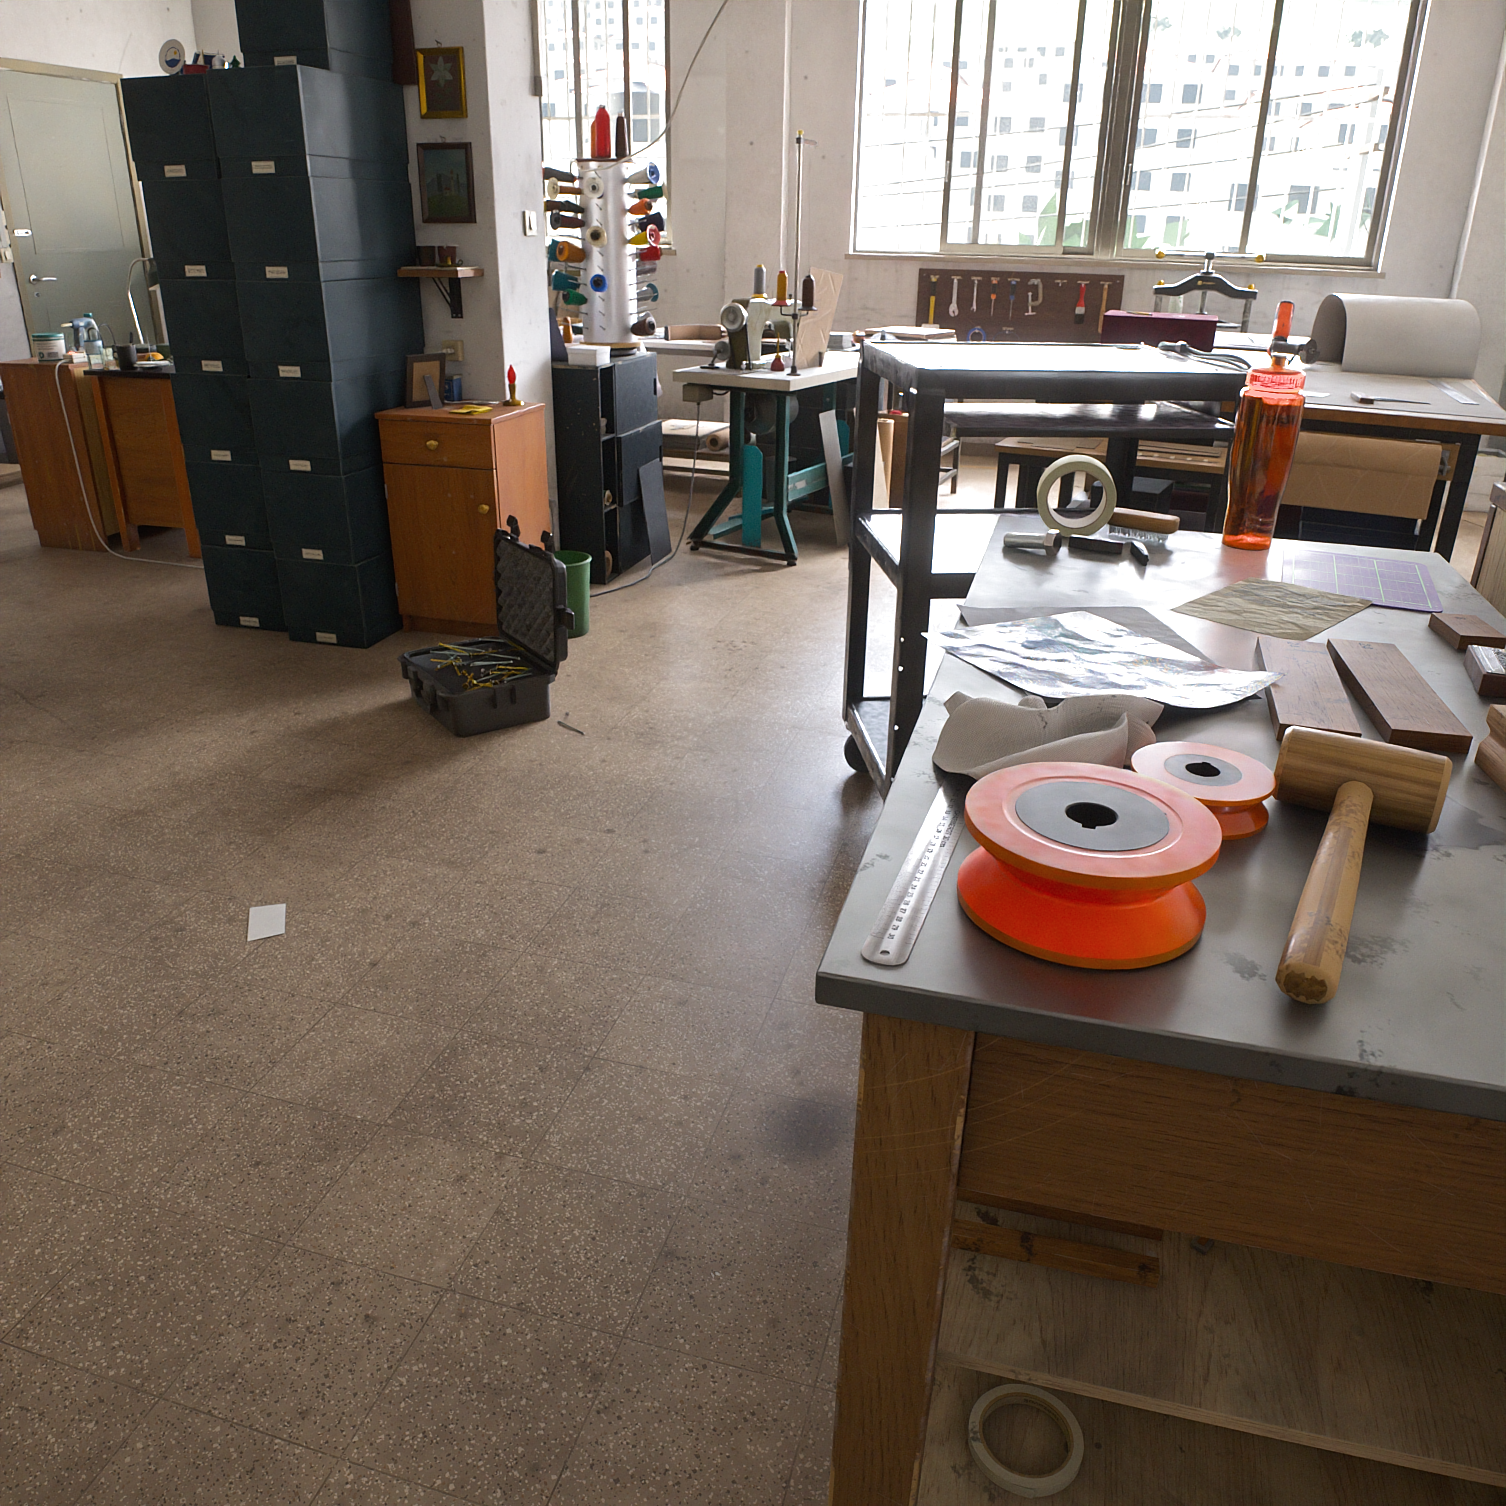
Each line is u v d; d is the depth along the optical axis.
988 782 0.730
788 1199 1.670
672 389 7.642
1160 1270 0.923
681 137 7.002
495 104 3.590
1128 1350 0.855
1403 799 0.783
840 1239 1.604
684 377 4.610
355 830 2.669
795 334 4.476
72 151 6.781
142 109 3.341
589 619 4.126
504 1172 1.708
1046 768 0.751
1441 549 2.955
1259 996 0.630
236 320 3.534
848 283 7.078
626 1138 1.779
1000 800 0.707
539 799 2.829
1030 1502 0.945
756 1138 1.783
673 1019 2.051
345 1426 1.331
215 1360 1.405
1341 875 0.693
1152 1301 0.896
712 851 2.607
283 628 3.947
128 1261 1.538
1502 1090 0.562
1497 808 0.845
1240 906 0.716
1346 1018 0.612
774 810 2.794
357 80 3.351
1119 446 2.748
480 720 3.165
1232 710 1.014
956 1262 0.930
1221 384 2.142
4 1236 1.568
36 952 2.195
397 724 3.238
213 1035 1.982
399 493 3.731
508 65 3.632
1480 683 1.057
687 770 2.992
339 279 3.414
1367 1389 0.823
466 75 3.535
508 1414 1.351
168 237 3.486
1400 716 0.965
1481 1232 0.636
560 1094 1.867
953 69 6.519
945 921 0.696
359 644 3.803
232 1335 1.438
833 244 7.011
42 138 6.567
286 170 3.227
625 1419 1.349
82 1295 1.484
